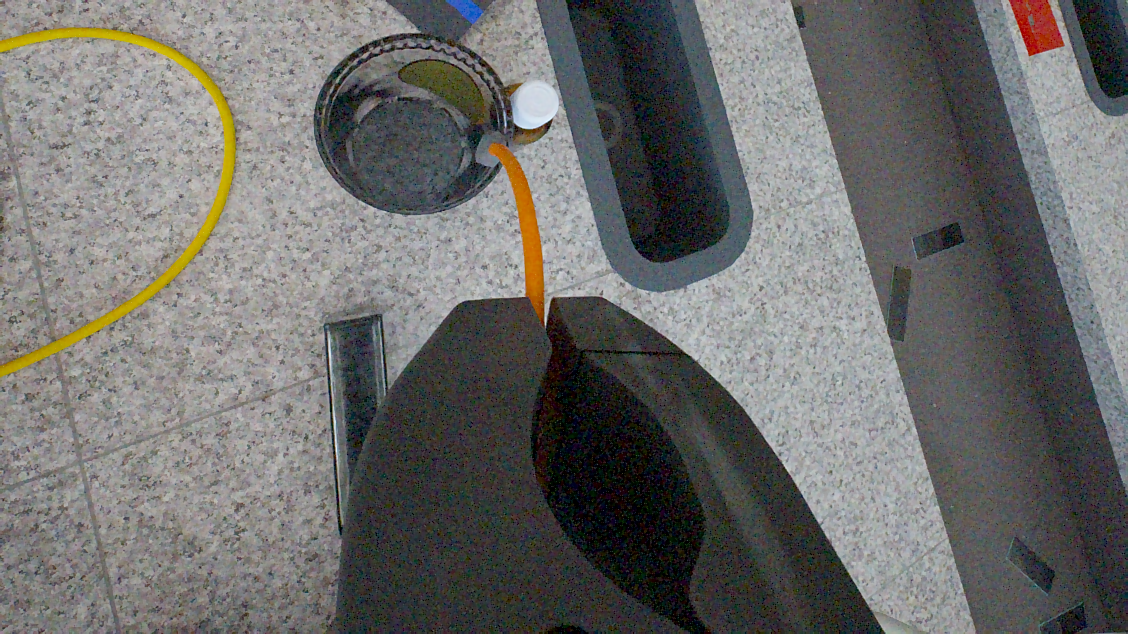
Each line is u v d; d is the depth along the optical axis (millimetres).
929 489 512
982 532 654
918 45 733
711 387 116
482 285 394
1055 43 238
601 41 580
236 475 327
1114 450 654
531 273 152
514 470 89
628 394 112
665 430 103
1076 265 645
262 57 364
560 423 130
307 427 344
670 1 484
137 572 305
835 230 516
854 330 507
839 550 468
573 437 126
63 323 309
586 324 134
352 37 386
